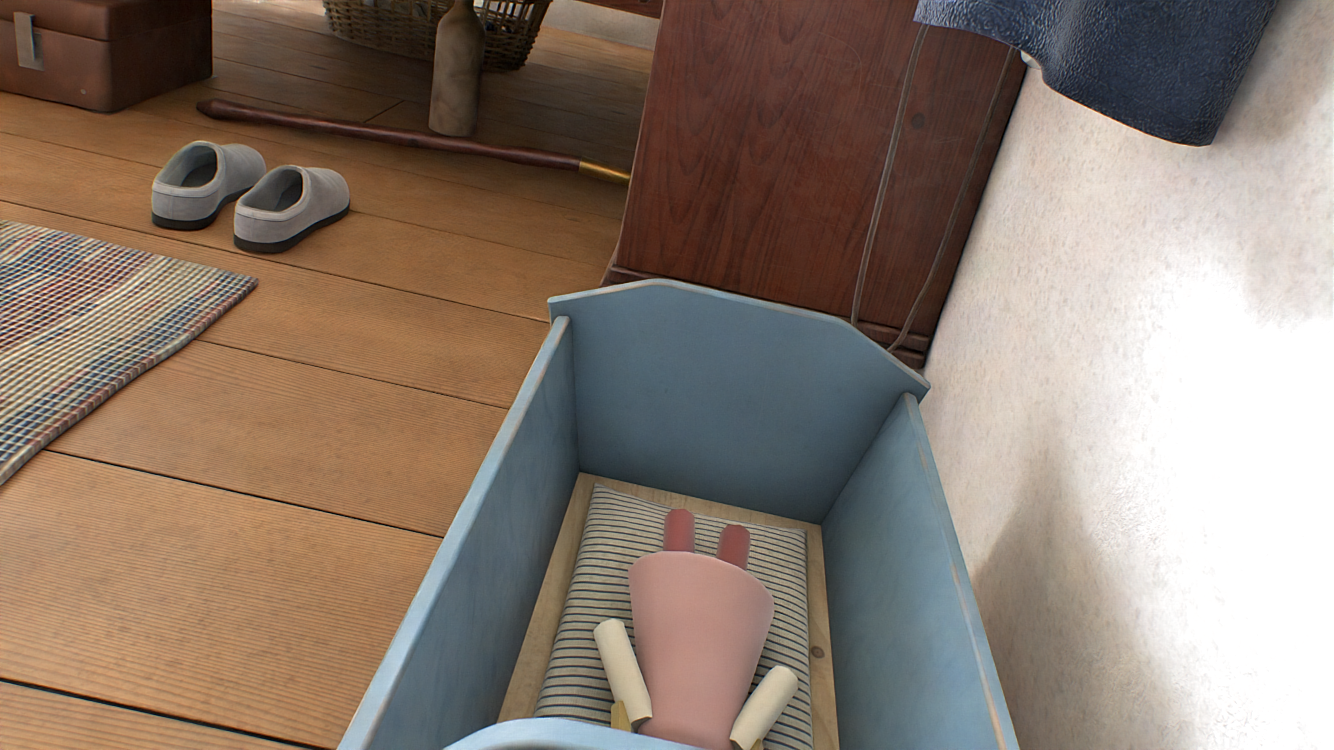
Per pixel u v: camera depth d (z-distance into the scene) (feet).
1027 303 2.801
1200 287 1.885
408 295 4.098
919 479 2.132
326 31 8.394
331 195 4.549
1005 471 2.683
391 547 2.669
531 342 3.941
